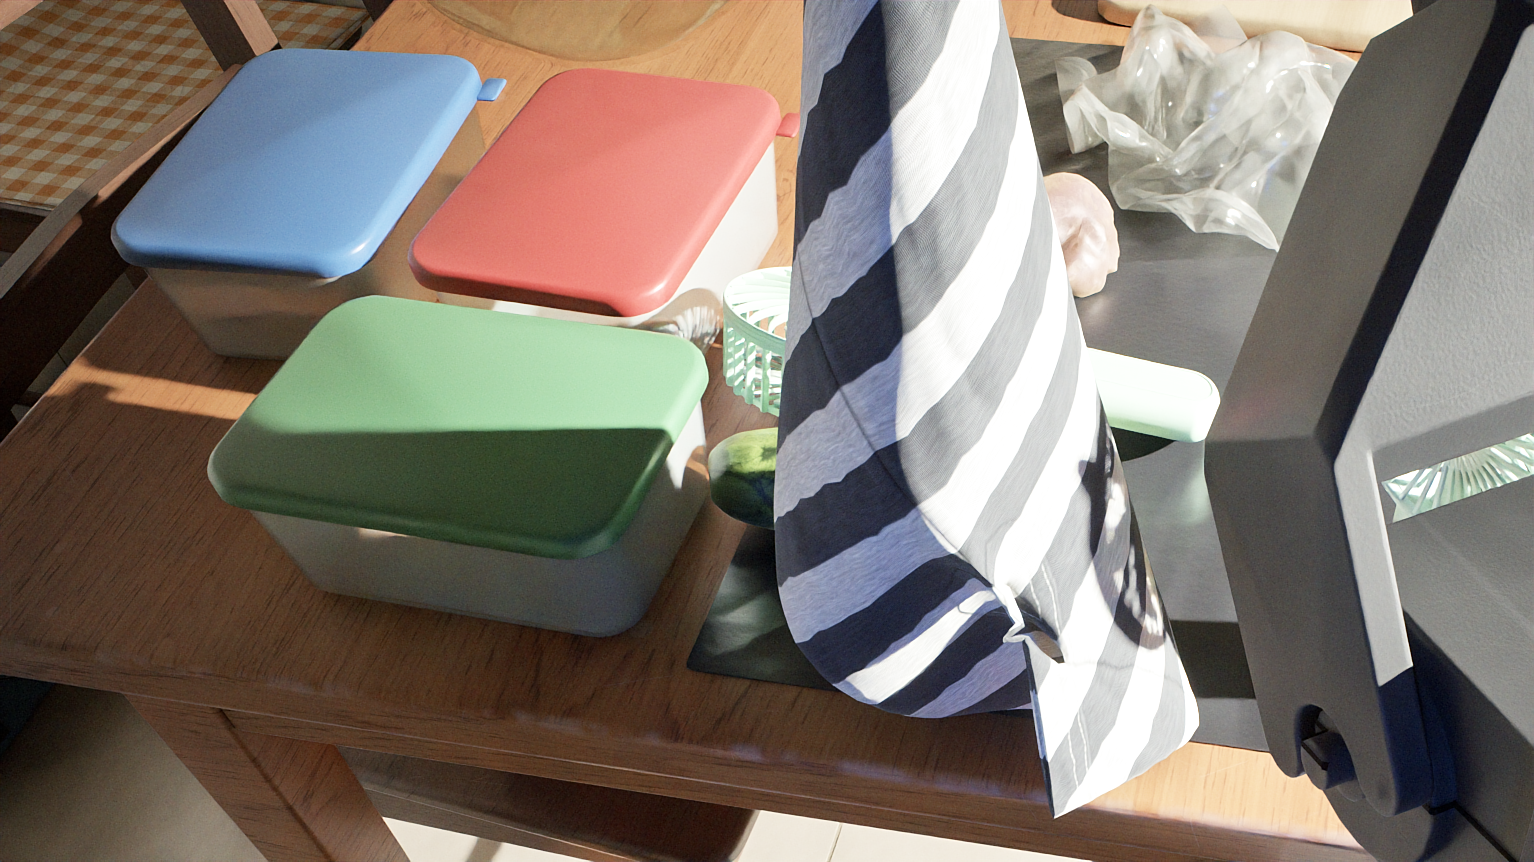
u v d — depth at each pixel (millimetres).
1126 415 636
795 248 413
